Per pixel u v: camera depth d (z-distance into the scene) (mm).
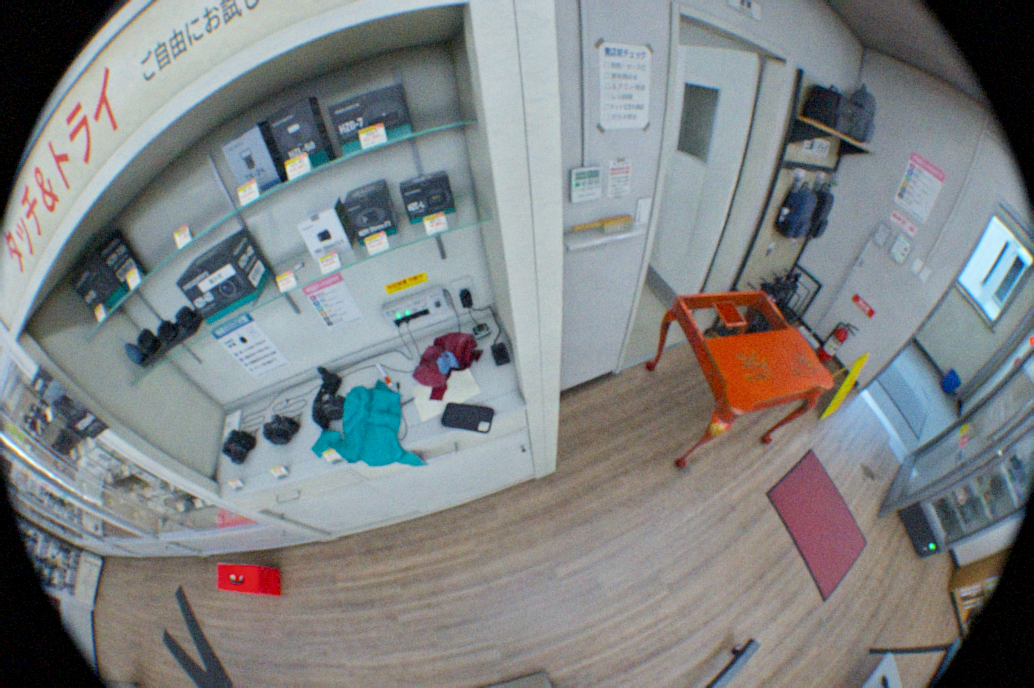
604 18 535
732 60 893
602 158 904
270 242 670
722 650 847
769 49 612
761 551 1143
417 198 673
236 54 149
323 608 1136
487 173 449
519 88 332
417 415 932
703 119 1456
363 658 967
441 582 1288
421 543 1432
